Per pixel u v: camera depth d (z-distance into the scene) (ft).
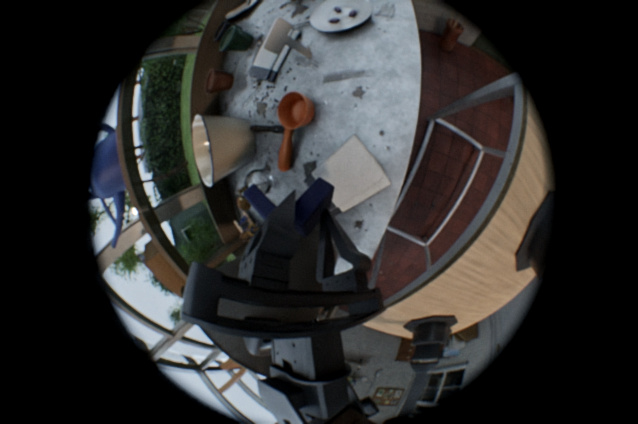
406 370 3.018
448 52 0.866
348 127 0.605
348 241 0.400
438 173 2.547
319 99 0.597
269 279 0.174
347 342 5.932
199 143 0.820
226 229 1.619
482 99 0.363
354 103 0.535
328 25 0.309
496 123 1.012
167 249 0.618
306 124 0.653
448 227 2.844
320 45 0.422
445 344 2.157
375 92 0.465
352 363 4.464
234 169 0.908
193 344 0.874
